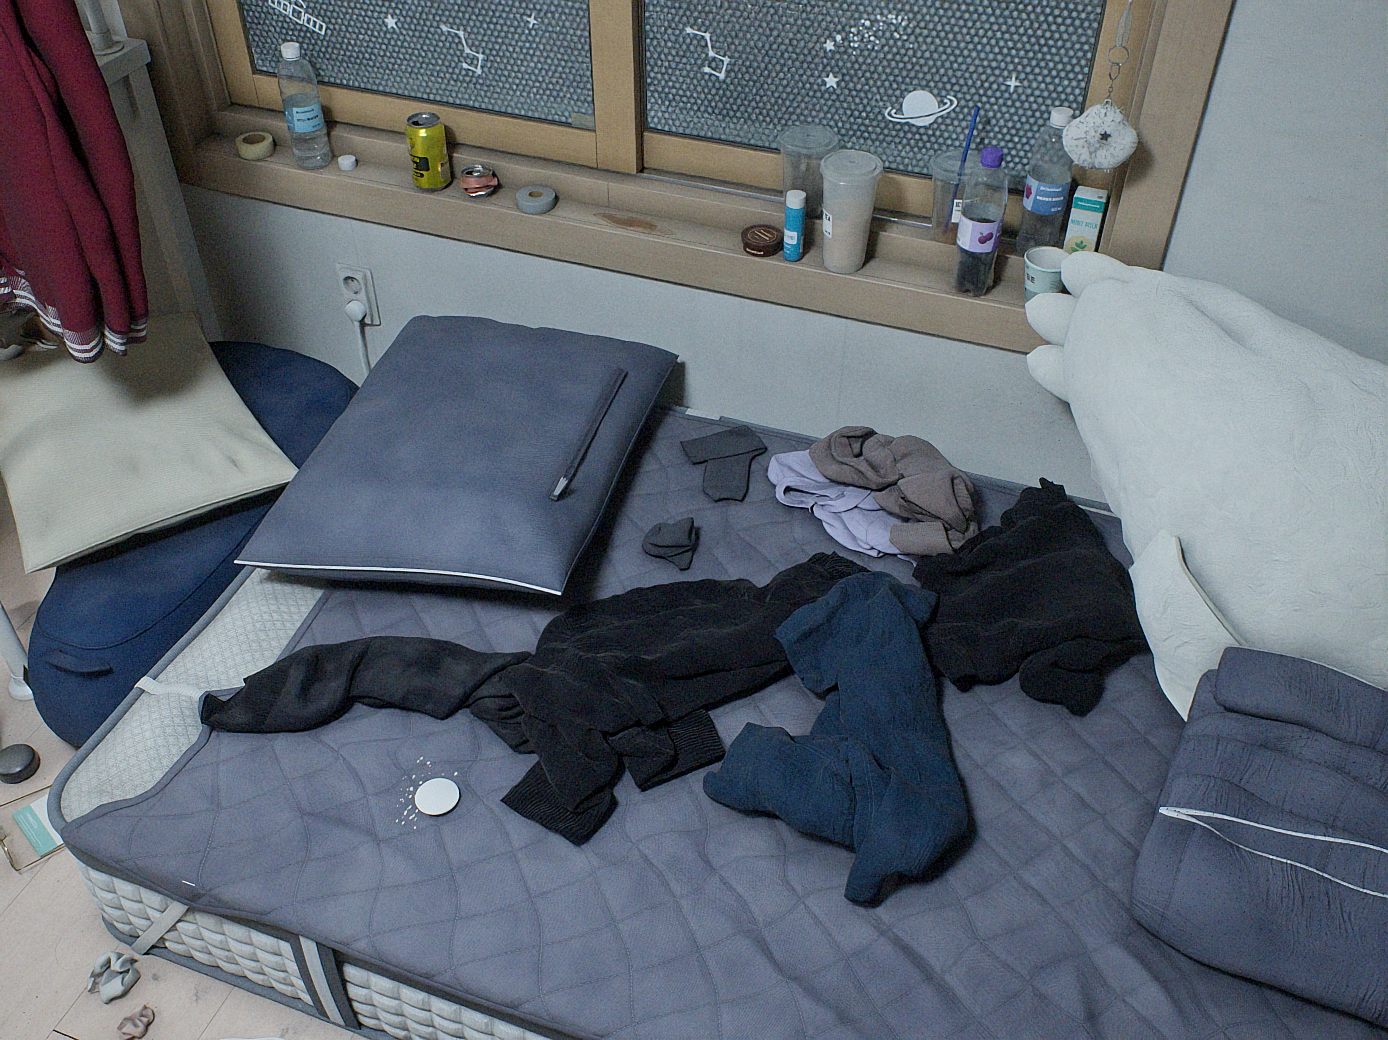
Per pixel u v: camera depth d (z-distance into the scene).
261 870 1.574
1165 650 1.736
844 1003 1.444
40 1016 1.715
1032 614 1.821
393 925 1.522
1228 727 1.602
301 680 1.725
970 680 1.798
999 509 2.063
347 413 2.021
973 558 1.864
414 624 1.875
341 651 1.801
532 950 1.492
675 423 2.230
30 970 1.764
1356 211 1.744
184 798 1.645
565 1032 1.454
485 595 1.915
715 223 2.175
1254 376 1.675
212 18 2.322
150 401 2.119
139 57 2.237
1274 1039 1.414
